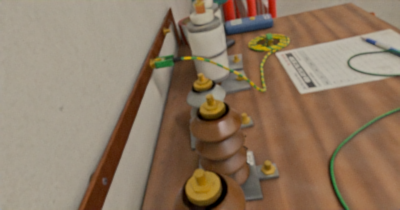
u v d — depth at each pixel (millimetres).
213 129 322
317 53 673
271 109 526
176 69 774
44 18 260
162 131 543
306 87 562
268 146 446
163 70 684
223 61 577
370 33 702
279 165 408
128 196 375
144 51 554
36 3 252
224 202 229
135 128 440
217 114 324
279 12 1944
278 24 896
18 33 224
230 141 342
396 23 1969
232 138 344
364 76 550
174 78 729
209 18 534
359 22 772
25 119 217
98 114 331
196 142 365
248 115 526
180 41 965
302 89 559
